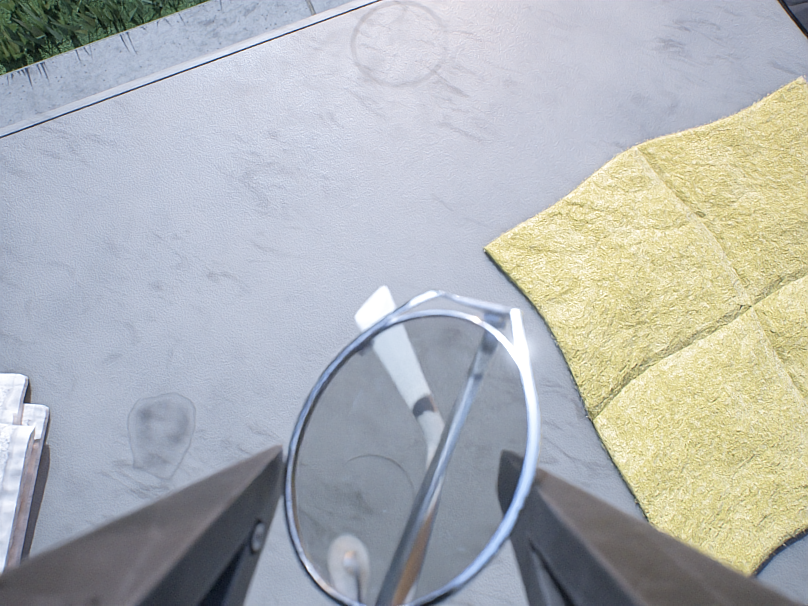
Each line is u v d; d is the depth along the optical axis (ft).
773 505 1.293
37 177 1.554
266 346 1.429
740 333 1.379
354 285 1.455
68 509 1.362
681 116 1.522
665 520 1.293
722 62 1.551
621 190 1.468
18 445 1.339
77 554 0.212
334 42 1.610
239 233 1.497
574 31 1.589
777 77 1.536
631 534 0.248
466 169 1.512
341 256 1.473
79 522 1.355
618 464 1.324
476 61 1.580
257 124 1.563
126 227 1.513
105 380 1.426
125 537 0.227
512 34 1.594
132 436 1.394
